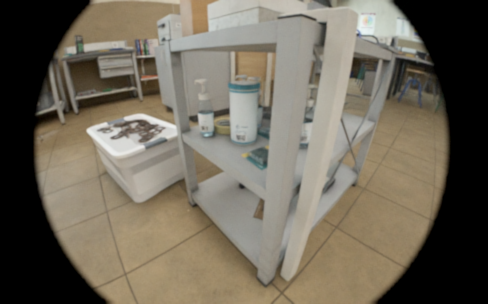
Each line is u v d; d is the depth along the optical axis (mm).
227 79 1778
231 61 1713
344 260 529
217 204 657
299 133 281
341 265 515
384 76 579
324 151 289
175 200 782
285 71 235
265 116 738
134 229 635
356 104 2431
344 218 685
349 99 2707
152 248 570
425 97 3464
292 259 433
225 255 560
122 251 550
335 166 882
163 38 1624
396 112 2128
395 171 964
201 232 638
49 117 2004
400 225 628
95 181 881
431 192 776
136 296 426
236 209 636
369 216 685
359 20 5458
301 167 414
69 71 2079
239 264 533
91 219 658
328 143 288
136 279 472
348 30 212
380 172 961
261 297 445
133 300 414
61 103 1922
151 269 505
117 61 2153
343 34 214
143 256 542
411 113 2125
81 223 633
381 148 1226
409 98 3120
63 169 964
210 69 1619
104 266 492
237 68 1832
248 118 481
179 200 782
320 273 498
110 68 2127
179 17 1508
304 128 471
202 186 748
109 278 460
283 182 303
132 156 657
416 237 562
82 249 531
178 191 835
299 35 204
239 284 478
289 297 442
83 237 576
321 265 521
